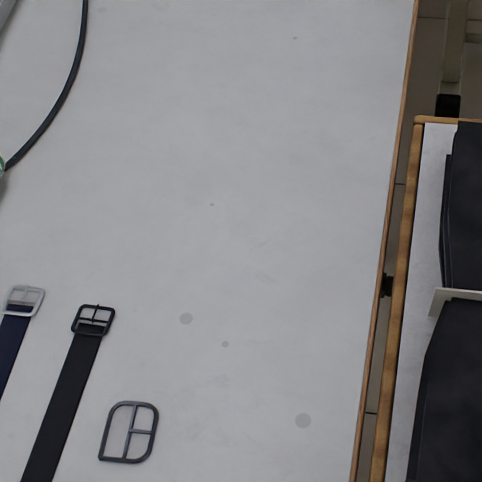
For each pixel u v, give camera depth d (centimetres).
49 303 78.1
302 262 77.9
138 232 81.7
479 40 192.8
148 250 80.4
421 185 81.5
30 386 73.5
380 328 158.1
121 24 99.1
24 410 72.2
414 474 61.4
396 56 91.6
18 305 78.2
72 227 82.9
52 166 87.6
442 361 65.0
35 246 82.0
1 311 77.6
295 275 77.1
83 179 86.2
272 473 66.9
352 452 67.3
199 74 93.1
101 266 79.9
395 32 93.7
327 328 73.7
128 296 77.7
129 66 95.0
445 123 85.8
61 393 72.7
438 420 62.2
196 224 81.5
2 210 85.0
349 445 67.6
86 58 96.4
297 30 95.5
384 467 66.5
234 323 75.0
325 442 67.9
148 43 96.8
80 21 100.2
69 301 78.0
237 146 86.6
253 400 70.6
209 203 82.8
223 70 93.1
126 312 76.7
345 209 80.8
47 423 71.2
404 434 67.7
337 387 70.5
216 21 97.8
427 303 74.1
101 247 81.1
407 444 67.2
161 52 95.7
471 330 67.1
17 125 91.5
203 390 71.6
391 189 81.7
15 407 72.5
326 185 82.6
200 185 84.2
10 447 70.4
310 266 77.5
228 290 77.0
